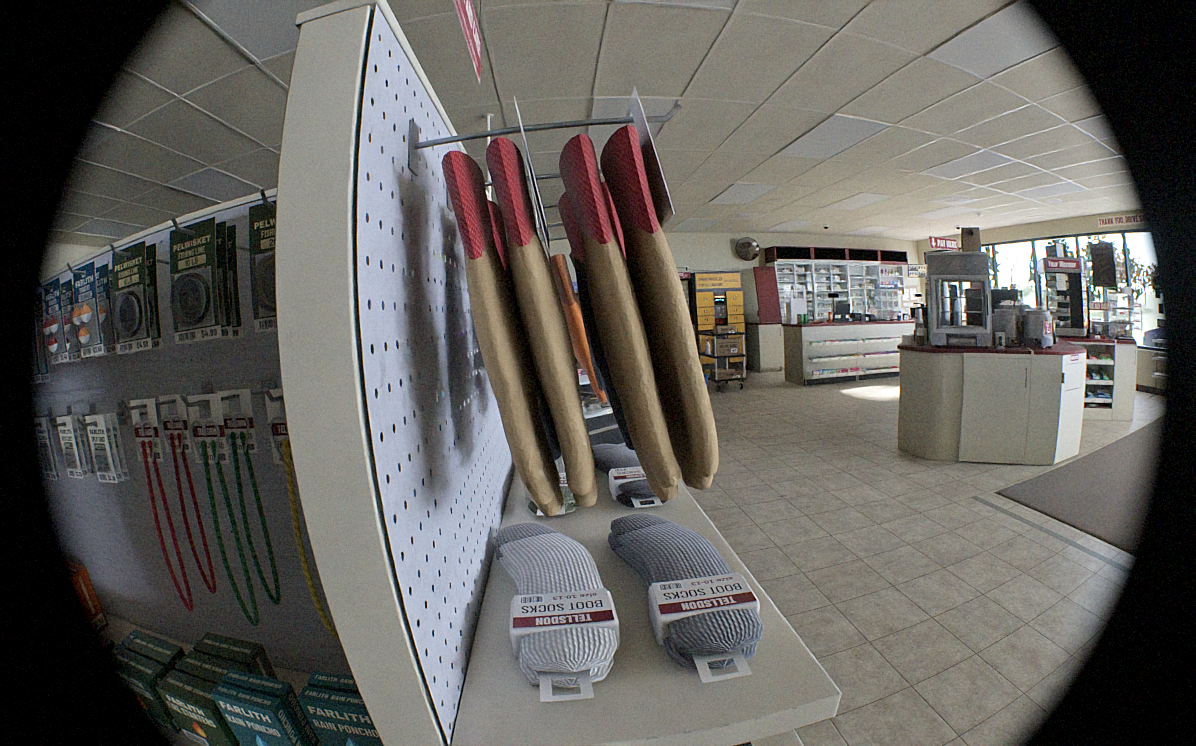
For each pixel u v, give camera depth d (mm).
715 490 3403
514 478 987
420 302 396
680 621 415
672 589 464
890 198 6061
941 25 1701
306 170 247
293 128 243
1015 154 3341
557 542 600
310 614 673
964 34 1697
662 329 347
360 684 281
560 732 314
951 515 2377
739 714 317
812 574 2099
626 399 364
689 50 2483
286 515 655
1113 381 3208
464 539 487
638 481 818
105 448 455
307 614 673
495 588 554
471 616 463
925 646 1364
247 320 622
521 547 590
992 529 2068
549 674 365
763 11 1977
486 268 334
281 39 1693
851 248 9486
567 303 944
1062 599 1247
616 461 947
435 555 371
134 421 458
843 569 2086
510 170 325
